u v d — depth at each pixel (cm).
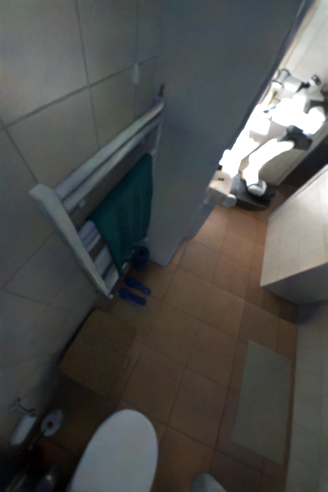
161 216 111.0
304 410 123.1
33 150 28.5
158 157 77.1
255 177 206.5
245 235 213.4
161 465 106.4
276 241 190.2
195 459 110.0
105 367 88.8
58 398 115.8
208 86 49.4
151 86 54.2
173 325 150.8
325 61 151.1
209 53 43.5
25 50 20.7
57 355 86.6
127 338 96.9
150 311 153.7
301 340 154.5
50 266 48.1
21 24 18.9
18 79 21.6
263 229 223.2
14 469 94.2
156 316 152.5
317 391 121.3
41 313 54.4
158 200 100.1
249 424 123.0
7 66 19.9
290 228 175.5
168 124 63.6
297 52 153.8
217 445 115.1
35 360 64.9
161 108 48.6
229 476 107.4
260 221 229.9
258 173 269.8
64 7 21.9
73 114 32.5
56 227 32.7
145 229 93.0
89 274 60.1
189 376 133.9
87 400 117.8
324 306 148.3
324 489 88.3
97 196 55.0
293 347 155.7
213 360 141.8
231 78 45.7
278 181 270.4
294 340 159.0
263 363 145.2
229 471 108.8
